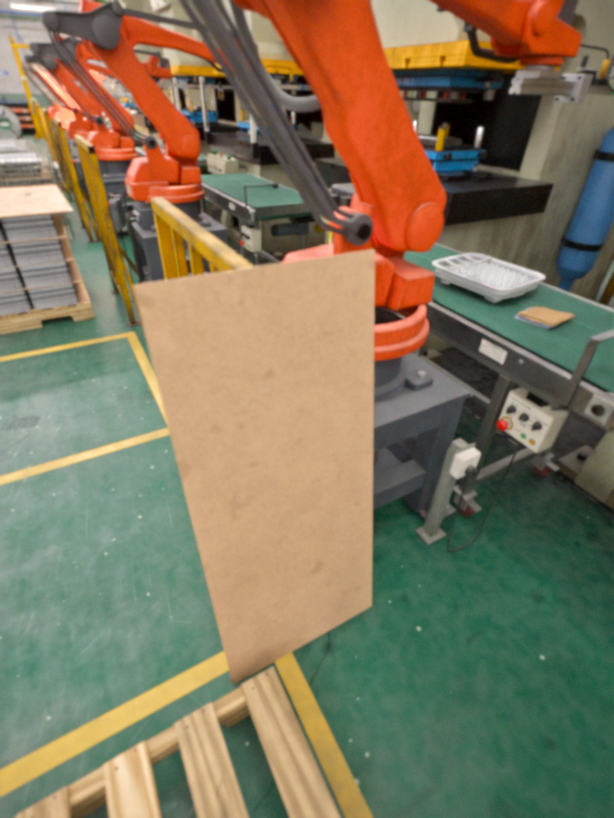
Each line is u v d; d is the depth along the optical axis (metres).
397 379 1.448
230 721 1.165
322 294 0.913
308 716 1.211
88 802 1.003
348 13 0.866
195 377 0.843
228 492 0.990
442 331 1.567
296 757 1.033
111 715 1.200
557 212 2.795
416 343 1.292
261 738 1.062
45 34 14.319
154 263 3.020
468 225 2.466
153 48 6.807
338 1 0.846
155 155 2.843
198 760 1.024
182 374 0.828
